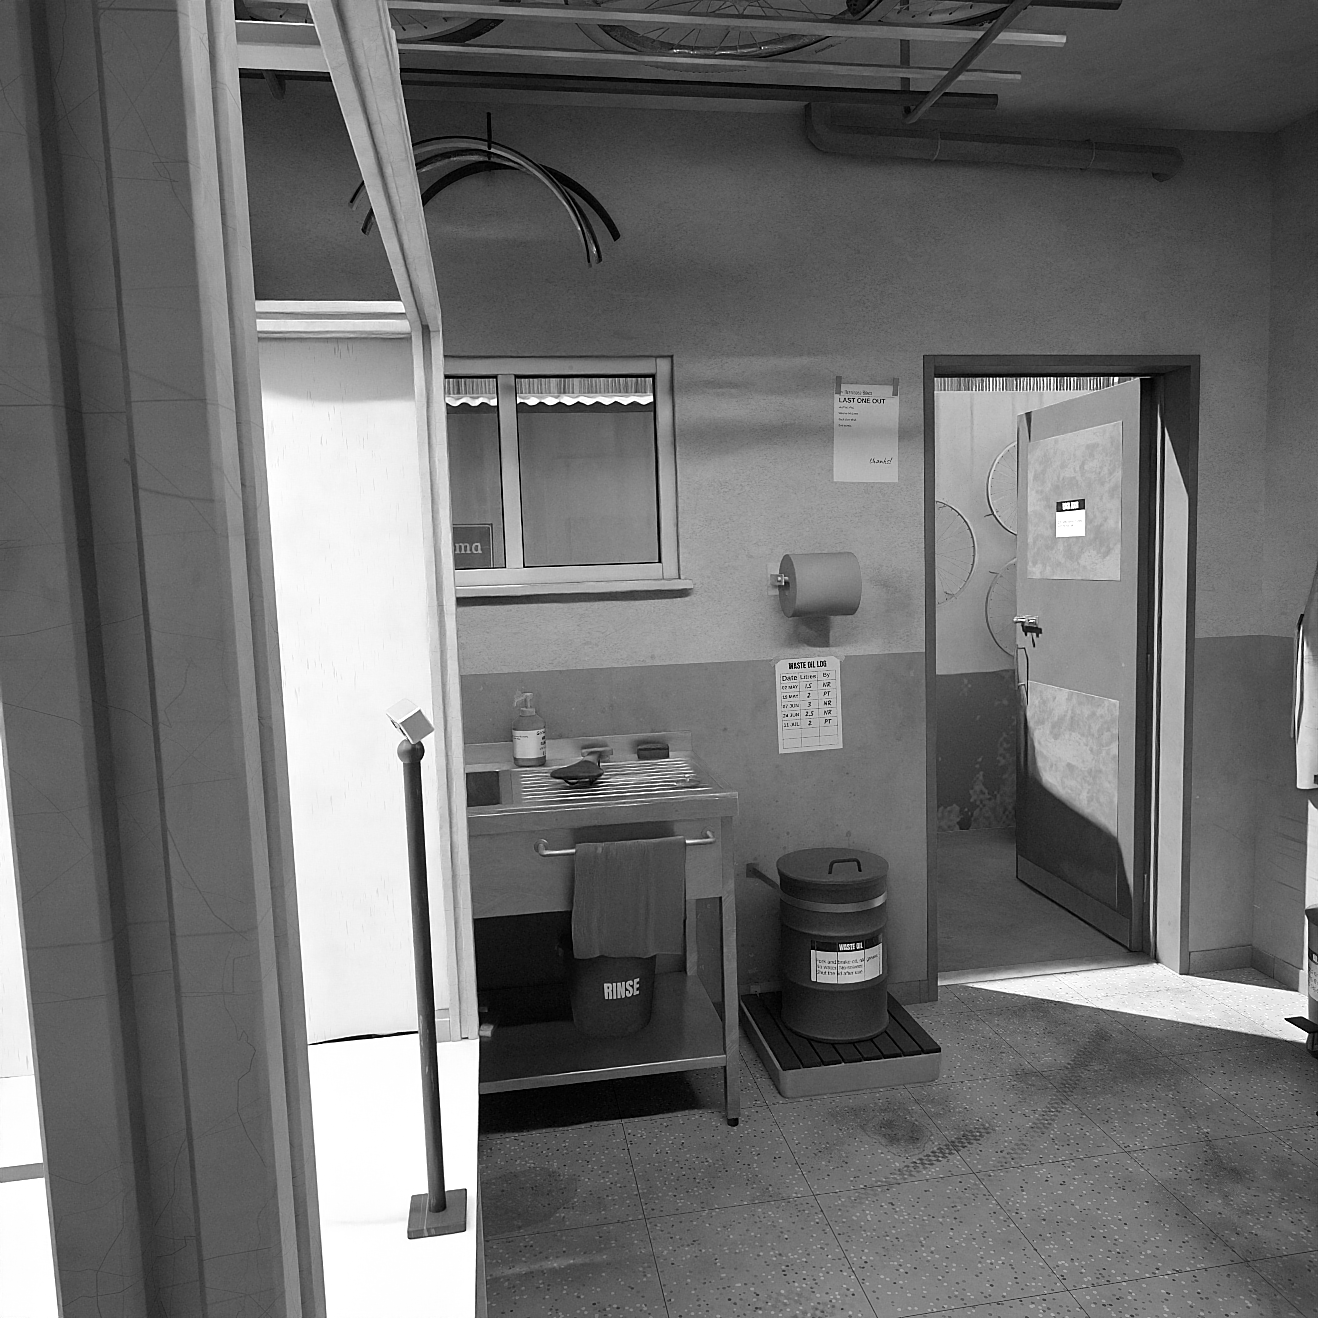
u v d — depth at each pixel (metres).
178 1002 0.183
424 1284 0.979
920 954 3.328
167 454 0.174
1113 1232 2.193
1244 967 3.526
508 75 2.050
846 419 3.117
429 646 1.419
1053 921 4.030
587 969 2.709
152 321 0.171
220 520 0.177
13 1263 1.029
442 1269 0.999
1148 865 3.629
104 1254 0.185
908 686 3.233
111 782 0.184
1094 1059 2.935
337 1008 1.498
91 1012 0.180
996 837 5.233
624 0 2.367
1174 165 3.125
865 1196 2.344
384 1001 1.510
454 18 1.905
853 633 3.187
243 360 0.198
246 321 0.201
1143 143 3.193
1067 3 1.816
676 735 3.108
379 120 0.747
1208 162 3.234
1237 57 2.746
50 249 0.169
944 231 3.114
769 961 3.243
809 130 2.948
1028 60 2.723
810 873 2.870
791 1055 2.815
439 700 1.428
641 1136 2.619
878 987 2.901
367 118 0.740
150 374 0.172
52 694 0.174
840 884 2.819
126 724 0.185
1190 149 3.220
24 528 0.171
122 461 0.181
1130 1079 2.818
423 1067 1.054
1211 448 3.330
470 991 1.475
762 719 3.164
